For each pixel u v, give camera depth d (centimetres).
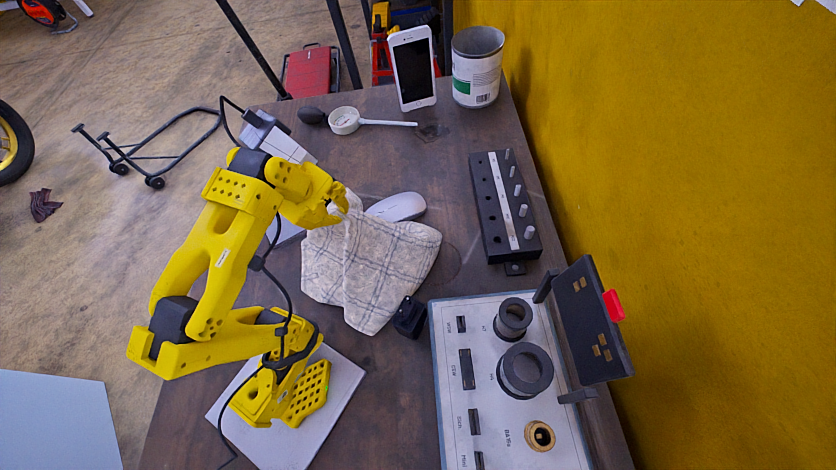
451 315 40.6
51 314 158.1
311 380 42.7
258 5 299.6
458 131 66.1
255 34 273.0
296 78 213.6
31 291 166.5
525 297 40.6
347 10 274.9
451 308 41.1
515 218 50.6
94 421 122.6
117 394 134.7
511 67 74.6
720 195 23.9
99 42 300.4
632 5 31.1
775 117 19.5
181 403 45.7
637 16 30.6
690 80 25.4
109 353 144.2
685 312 28.8
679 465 32.0
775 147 19.7
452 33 137.7
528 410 34.6
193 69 256.6
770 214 20.5
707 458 28.2
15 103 263.0
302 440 40.9
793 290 19.6
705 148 24.7
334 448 40.8
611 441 37.8
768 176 20.3
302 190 30.4
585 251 47.3
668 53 27.3
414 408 42.0
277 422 42.3
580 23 41.3
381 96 74.7
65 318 156.0
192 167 199.2
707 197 25.1
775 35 19.0
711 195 24.7
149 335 24.2
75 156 218.6
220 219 27.1
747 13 20.5
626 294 37.9
